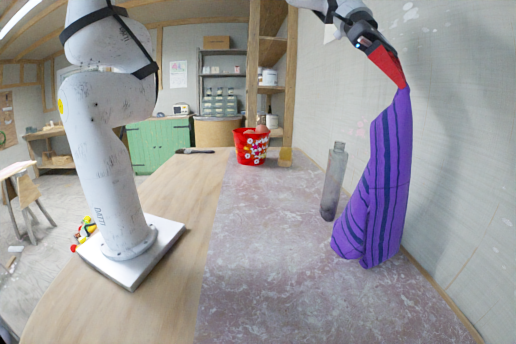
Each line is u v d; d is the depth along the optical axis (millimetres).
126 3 1305
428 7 195
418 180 295
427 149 272
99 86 180
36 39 1026
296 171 715
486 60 125
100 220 224
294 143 1219
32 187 868
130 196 258
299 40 998
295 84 1130
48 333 76
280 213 443
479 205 162
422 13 214
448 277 193
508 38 72
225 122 1825
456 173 209
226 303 217
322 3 269
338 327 179
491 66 119
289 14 957
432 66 233
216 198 506
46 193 1603
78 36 139
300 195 532
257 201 494
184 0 1592
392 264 271
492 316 79
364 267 272
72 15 121
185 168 714
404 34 279
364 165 483
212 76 2406
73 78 151
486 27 102
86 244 251
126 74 233
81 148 182
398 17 279
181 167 723
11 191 763
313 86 843
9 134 1278
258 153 741
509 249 96
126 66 245
